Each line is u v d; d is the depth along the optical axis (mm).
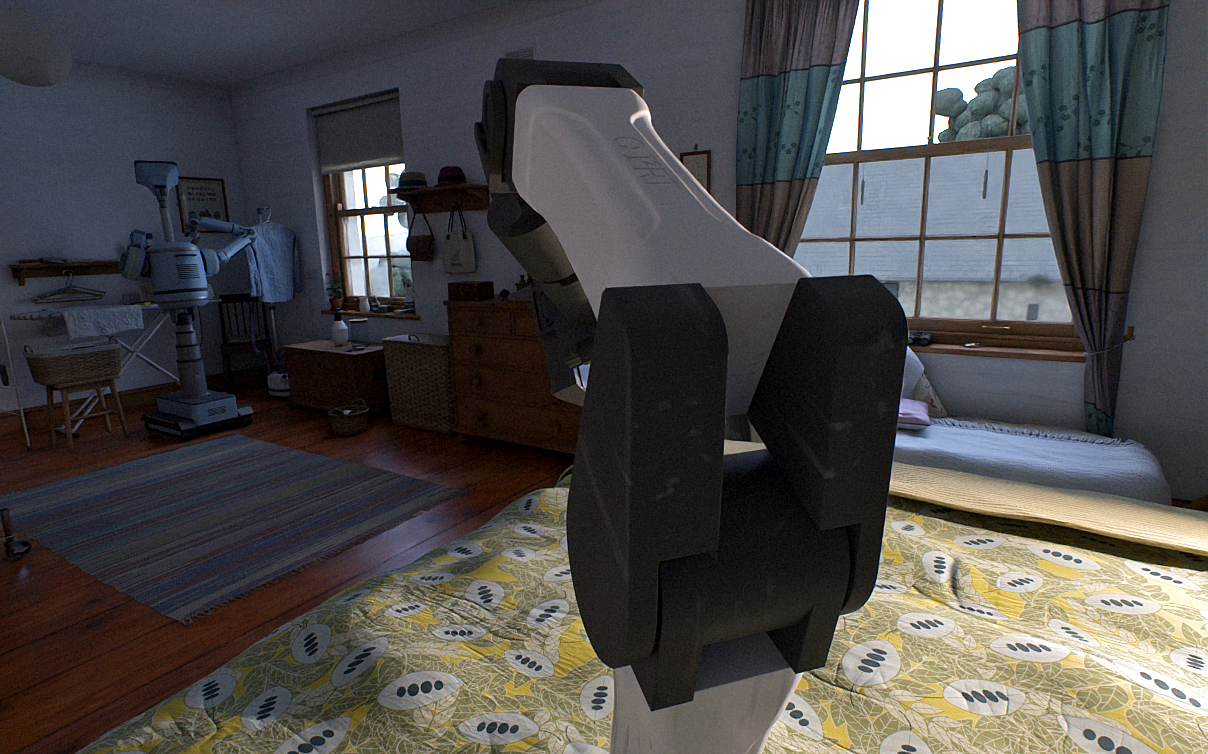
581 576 230
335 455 3963
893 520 1129
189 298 4345
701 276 196
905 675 712
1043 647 746
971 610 864
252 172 5707
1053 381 2733
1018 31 2504
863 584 213
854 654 748
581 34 3675
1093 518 1048
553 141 289
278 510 3139
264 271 5286
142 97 5129
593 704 687
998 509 1097
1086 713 655
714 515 187
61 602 2378
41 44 3033
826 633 219
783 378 212
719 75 3285
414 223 4693
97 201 4941
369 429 4502
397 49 4468
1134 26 2312
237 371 5667
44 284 4721
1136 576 922
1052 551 994
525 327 3645
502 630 829
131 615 2277
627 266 205
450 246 4417
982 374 2874
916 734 642
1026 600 874
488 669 744
